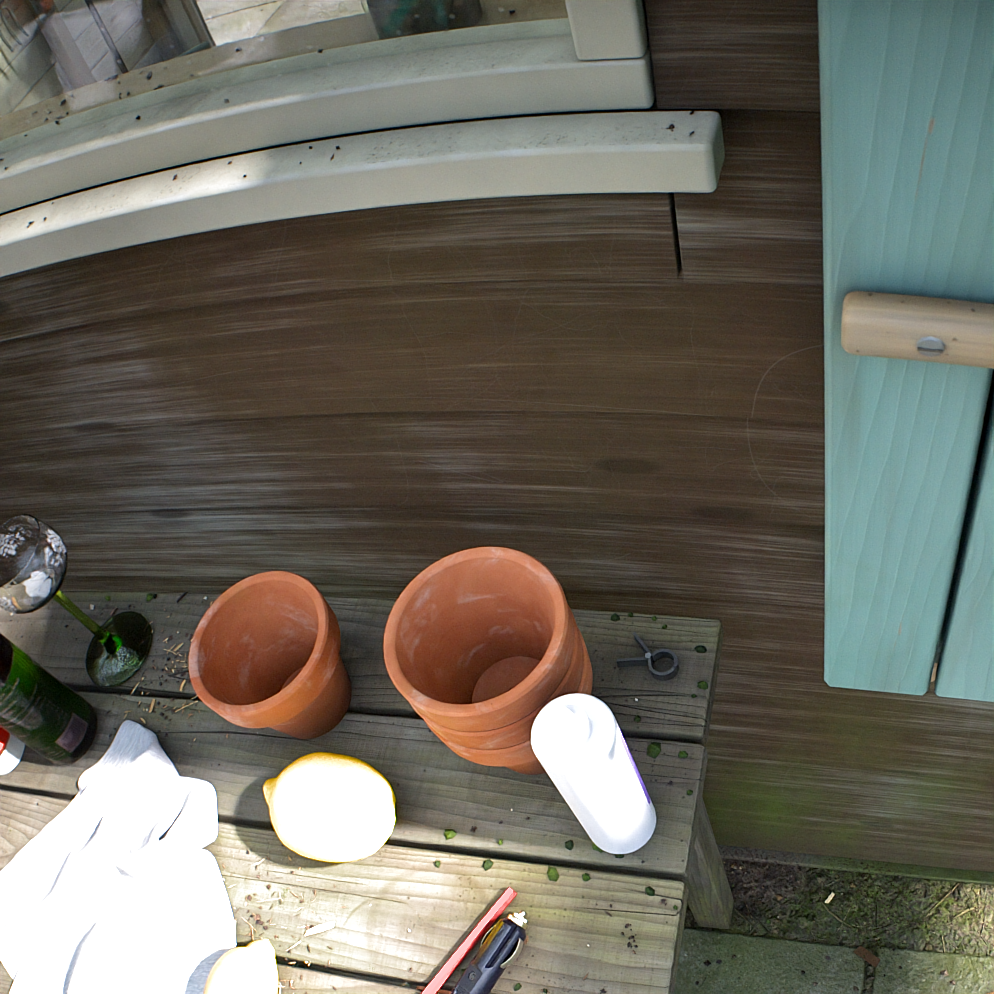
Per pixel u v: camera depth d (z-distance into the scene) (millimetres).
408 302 554
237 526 812
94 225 430
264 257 507
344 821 661
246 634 714
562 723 551
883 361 299
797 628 883
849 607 444
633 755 734
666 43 372
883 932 1474
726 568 801
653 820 705
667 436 660
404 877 714
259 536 823
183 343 586
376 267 515
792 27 359
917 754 1104
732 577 811
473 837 721
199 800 733
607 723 572
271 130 410
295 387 624
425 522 789
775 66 378
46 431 667
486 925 693
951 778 1169
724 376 590
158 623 801
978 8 178
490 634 672
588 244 495
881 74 201
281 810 664
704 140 393
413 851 720
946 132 214
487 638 674
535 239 494
